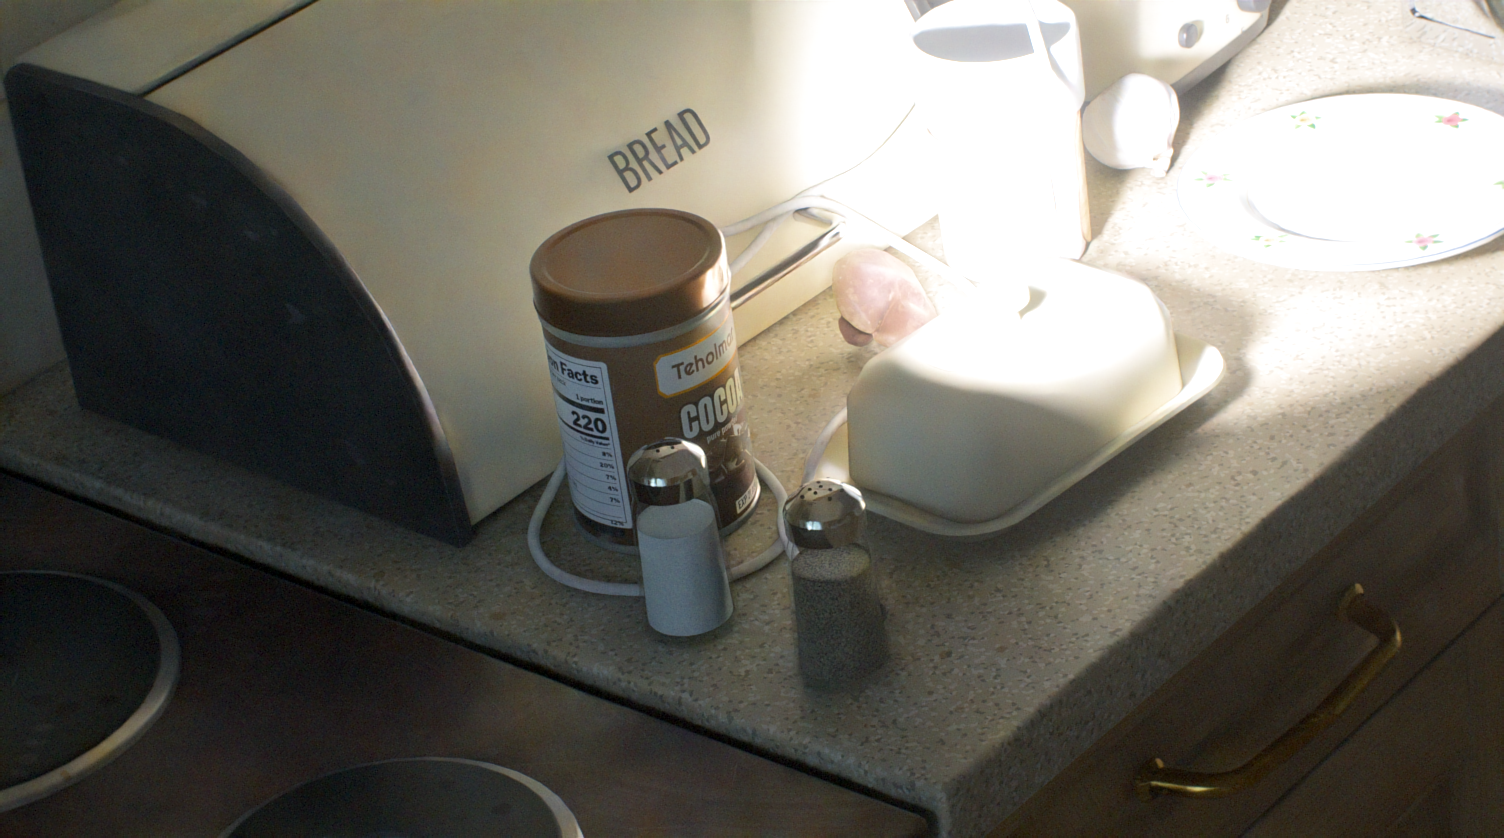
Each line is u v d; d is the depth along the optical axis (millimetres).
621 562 1849
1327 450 1857
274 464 1939
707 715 1744
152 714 1792
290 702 1794
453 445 1863
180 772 1758
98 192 1932
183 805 1736
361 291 1840
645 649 1786
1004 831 1773
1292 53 2206
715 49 1997
